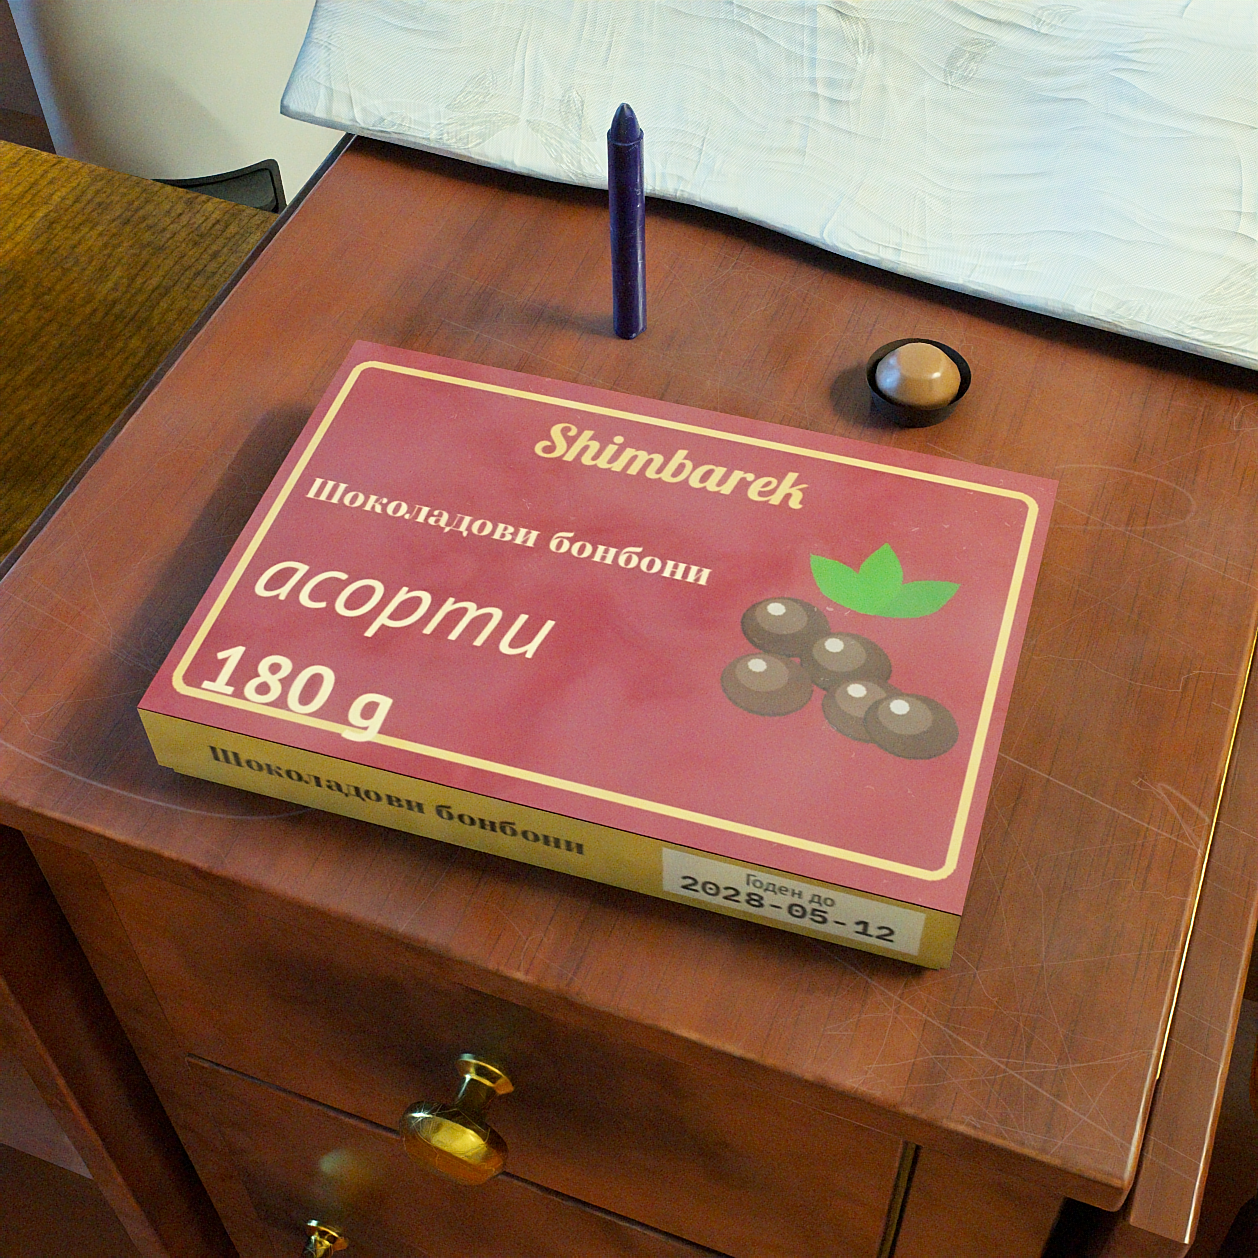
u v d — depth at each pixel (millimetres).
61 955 654
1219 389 593
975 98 633
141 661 531
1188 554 548
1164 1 707
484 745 470
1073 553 550
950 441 581
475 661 487
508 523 519
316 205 664
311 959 535
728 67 655
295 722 475
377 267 641
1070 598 539
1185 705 513
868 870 443
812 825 452
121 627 539
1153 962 462
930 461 531
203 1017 606
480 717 475
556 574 506
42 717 519
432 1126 522
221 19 1654
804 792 458
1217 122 600
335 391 555
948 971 462
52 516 570
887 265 624
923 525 515
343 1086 605
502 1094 547
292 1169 693
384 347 567
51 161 1143
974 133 633
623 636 491
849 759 464
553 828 462
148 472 580
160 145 1735
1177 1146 450
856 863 445
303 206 664
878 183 637
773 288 630
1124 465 573
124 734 514
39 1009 650
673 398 596
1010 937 467
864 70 641
